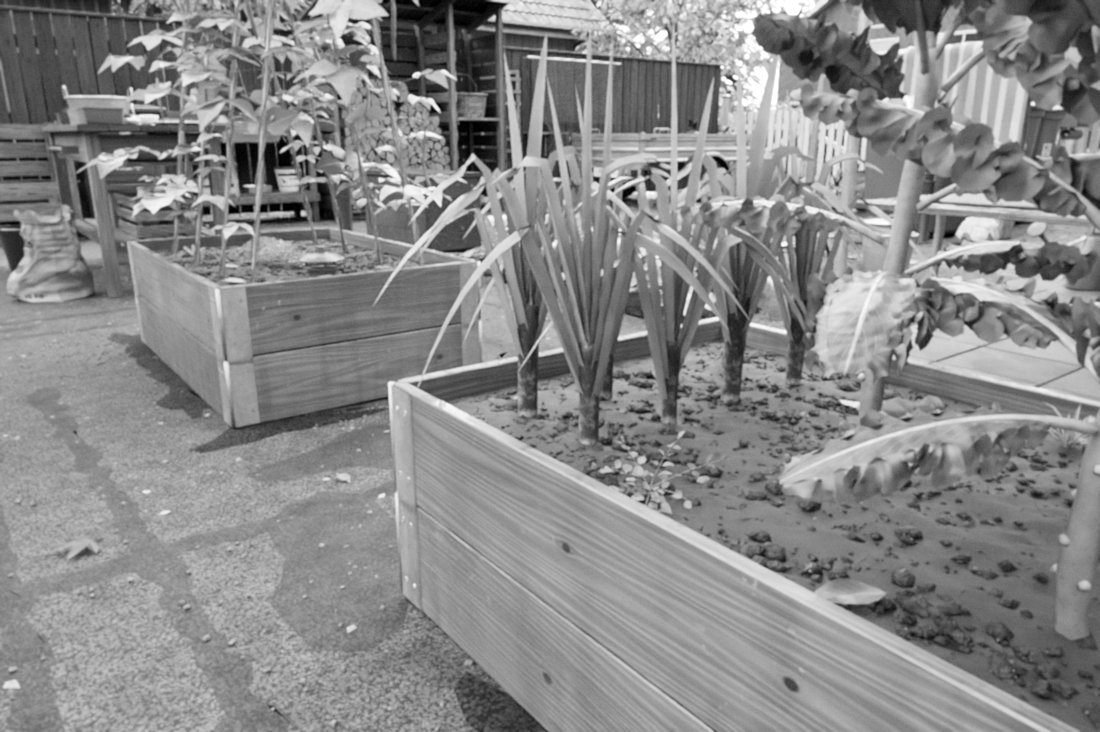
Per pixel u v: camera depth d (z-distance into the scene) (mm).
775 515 914
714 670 771
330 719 1086
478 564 1131
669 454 1014
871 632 626
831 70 884
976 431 620
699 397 1316
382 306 2331
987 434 615
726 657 754
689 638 792
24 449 2010
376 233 2724
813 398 1344
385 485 1806
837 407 1286
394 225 5312
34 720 1085
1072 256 1012
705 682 784
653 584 823
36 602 1360
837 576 789
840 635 643
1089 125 7705
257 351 2136
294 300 2166
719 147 9182
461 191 5063
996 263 982
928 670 585
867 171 6442
